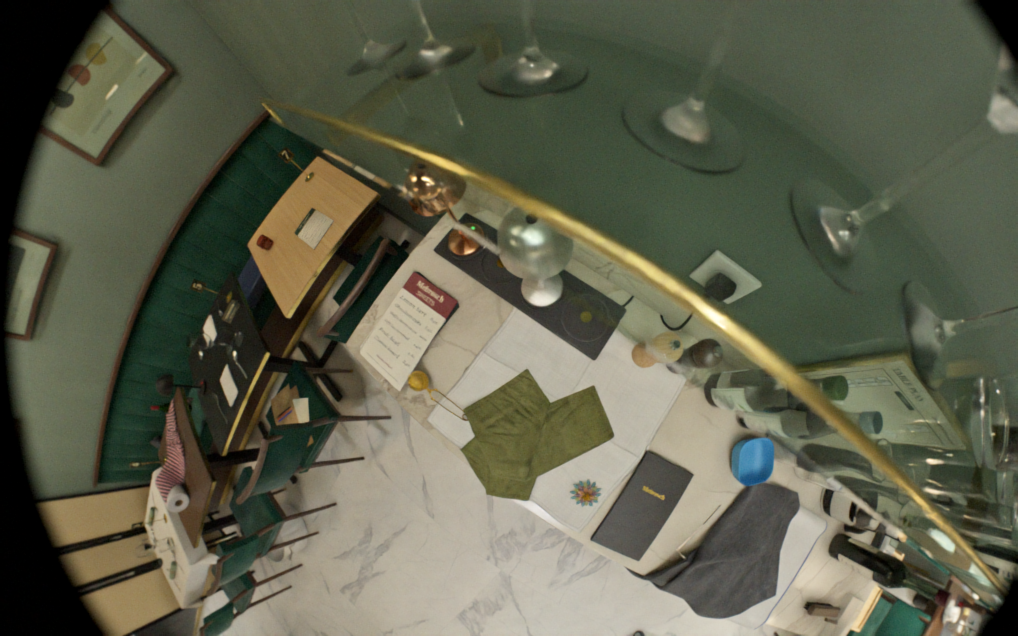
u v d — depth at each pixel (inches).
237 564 20.35
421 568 44.43
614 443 18.48
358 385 56.88
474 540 46.49
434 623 39.75
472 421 18.80
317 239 33.64
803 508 14.67
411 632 38.61
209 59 16.87
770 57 3.93
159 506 20.85
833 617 9.60
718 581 13.71
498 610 41.08
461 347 21.07
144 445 26.77
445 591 42.67
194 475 23.71
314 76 17.79
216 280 40.56
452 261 22.47
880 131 3.11
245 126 31.55
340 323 28.17
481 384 20.20
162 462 24.06
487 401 19.73
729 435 17.84
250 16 10.06
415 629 38.97
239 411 27.28
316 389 39.20
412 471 51.13
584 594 41.62
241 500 19.89
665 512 16.35
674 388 19.21
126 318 21.36
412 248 65.76
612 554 16.04
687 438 18.14
